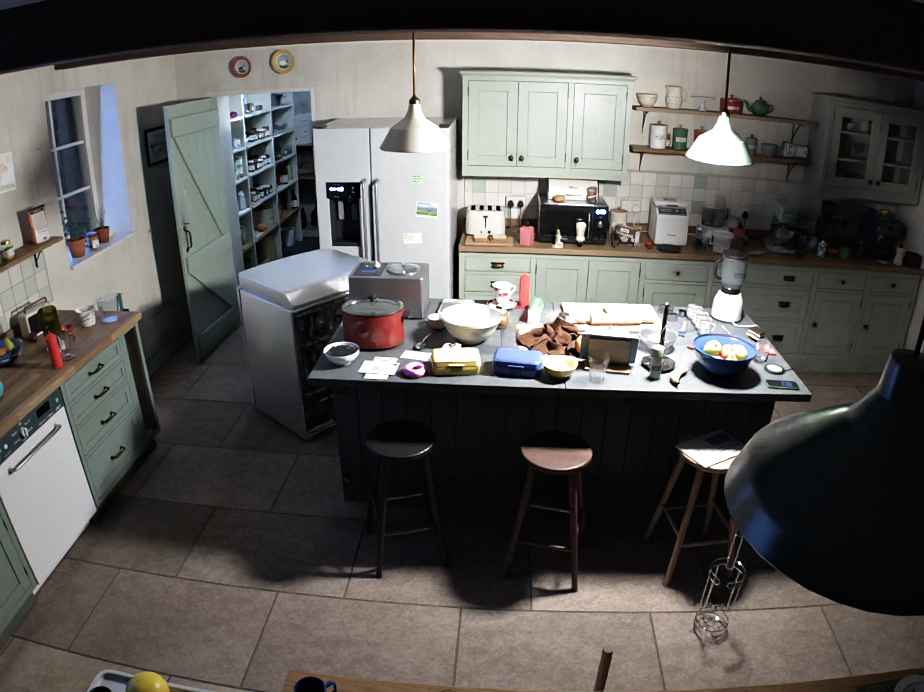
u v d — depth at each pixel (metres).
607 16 1.364
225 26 1.427
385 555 3.072
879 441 0.640
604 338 2.794
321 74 4.756
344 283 3.856
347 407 3.173
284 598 2.788
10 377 2.750
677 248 4.576
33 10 1.416
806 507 0.646
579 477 2.903
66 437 2.860
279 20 1.416
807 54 1.420
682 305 4.699
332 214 4.456
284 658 2.475
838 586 0.593
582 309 3.459
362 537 3.193
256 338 3.959
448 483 3.316
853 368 4.787
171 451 3.835
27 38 1.448
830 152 4.361
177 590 2.784
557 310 3.498
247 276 3.861
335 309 3.835
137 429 3.547
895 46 1.309
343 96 4.817
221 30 1.431
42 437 2.670
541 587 2.878
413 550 3.108
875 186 4.423
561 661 2.485
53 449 2.752
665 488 3.248
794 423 0.767
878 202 4.773
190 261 4.633
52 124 3.720
